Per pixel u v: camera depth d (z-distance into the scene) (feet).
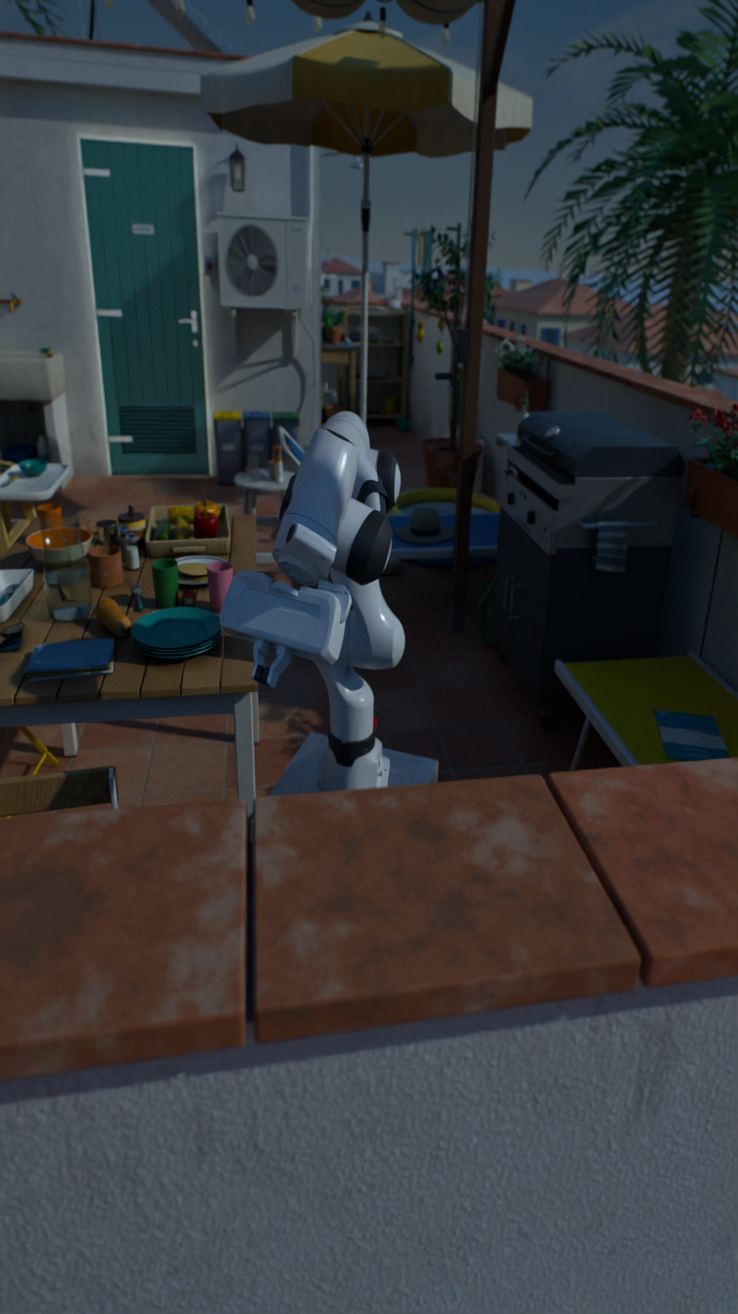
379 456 4.956
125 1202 1.854
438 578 15.167
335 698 5.763
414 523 13.502
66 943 1.781
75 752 9.330
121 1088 1.734
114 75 17.548
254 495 14.444
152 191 18.738
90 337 19.531
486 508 17.192
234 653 5.875
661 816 2.299
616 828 2.240
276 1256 2.023
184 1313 2.028
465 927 1.880
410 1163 2.004
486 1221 2.144
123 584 6.967
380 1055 1.855
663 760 7.736
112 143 18.253
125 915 1.864
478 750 9.879
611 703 8.690
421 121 15.166
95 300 19.281
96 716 5.468
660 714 8.499
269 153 18.945
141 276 19.302
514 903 1.958
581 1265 2.301
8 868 1.985
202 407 20.619
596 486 9.176
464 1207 2.106
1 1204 1.780
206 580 7.035
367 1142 1.947
